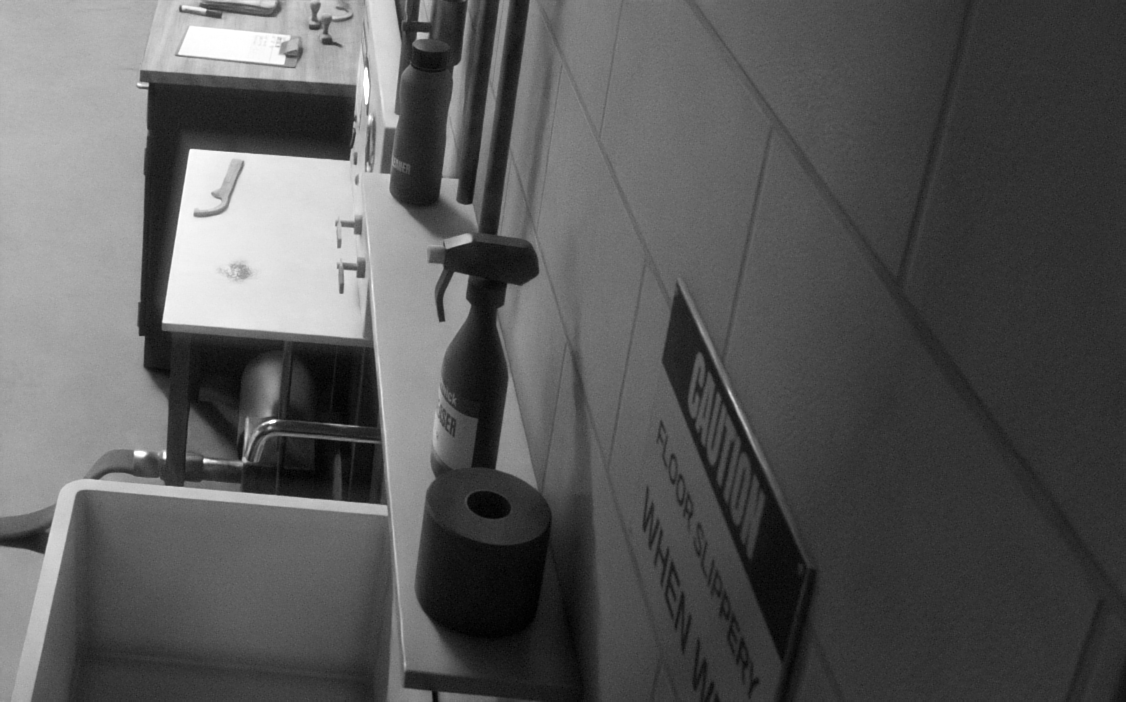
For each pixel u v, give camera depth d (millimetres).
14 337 4364
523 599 1313
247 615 2452
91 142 5602
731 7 1003
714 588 941
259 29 4217
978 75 653
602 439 1269
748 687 869
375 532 2380
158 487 2408
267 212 3422
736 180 967
